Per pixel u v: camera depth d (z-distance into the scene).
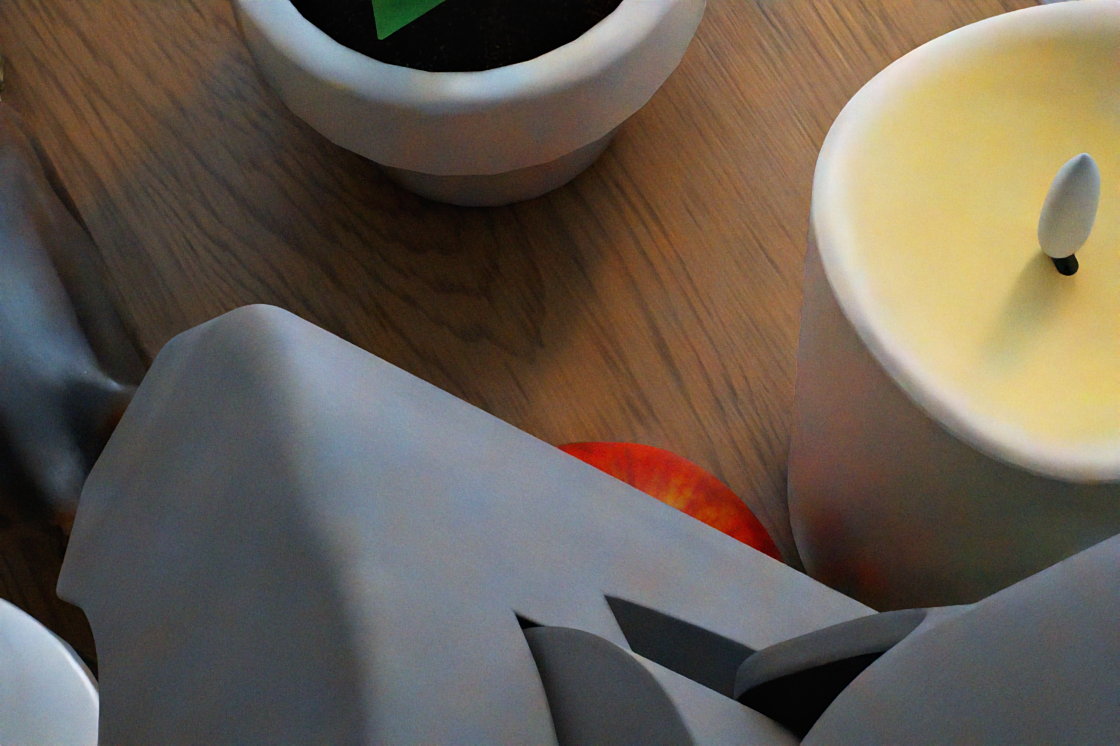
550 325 0.489
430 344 0.488
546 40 0.459
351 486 0.154
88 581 0.189
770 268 0.492
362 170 0.504
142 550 0.177
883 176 0.388
